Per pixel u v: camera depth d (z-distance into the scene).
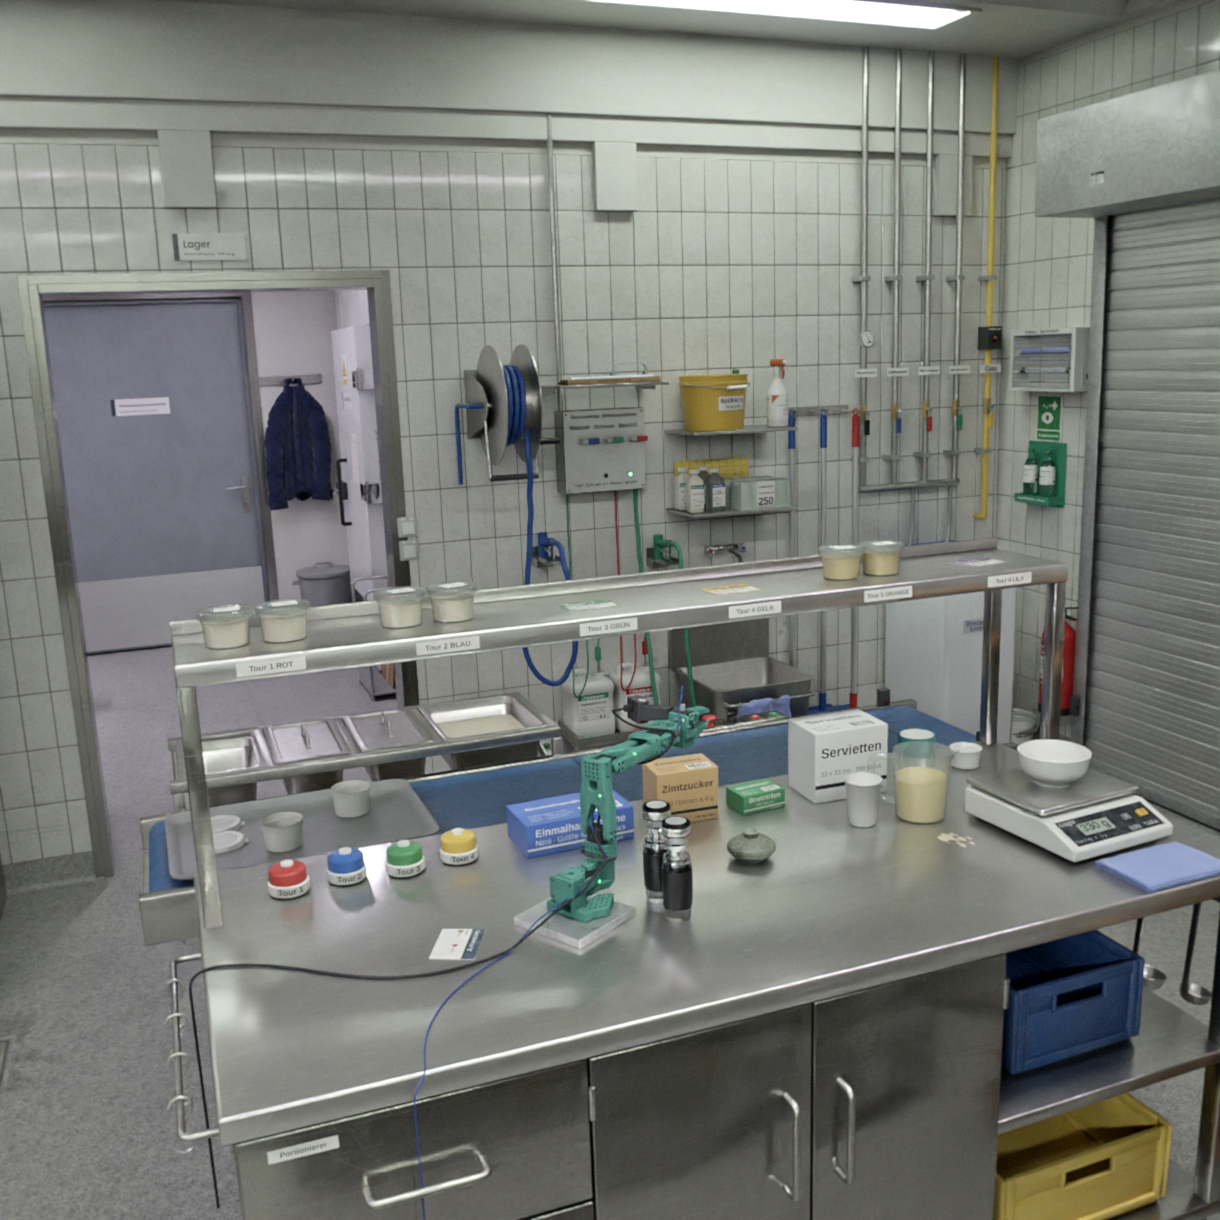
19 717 4.177
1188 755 4.546
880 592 2.336
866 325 5.020
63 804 4.284
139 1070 3.150
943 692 5.029
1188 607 4.470
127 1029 3.352
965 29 4.578
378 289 4.343
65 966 3.724
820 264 4.972
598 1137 1.689
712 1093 1.746
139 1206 2.626
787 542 5.160
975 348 5.324
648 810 1.996
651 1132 1.720
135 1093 3.048
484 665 4.766
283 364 7.934
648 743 2.052
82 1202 2.643
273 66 4.028
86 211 3.960
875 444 5.228
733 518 5.045
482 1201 1.640
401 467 4.495
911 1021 1.859
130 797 5.214
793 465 5.030
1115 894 1.996
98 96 3.857
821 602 2.292
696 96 4.583
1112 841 2.138
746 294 4.876
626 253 4.661
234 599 8.168
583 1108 1.671
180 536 7.967
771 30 4.519
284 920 2.010
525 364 4.282
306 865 2.232
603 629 2.137
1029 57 4.999
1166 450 4.489
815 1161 1.842
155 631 8.019
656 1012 1.689
